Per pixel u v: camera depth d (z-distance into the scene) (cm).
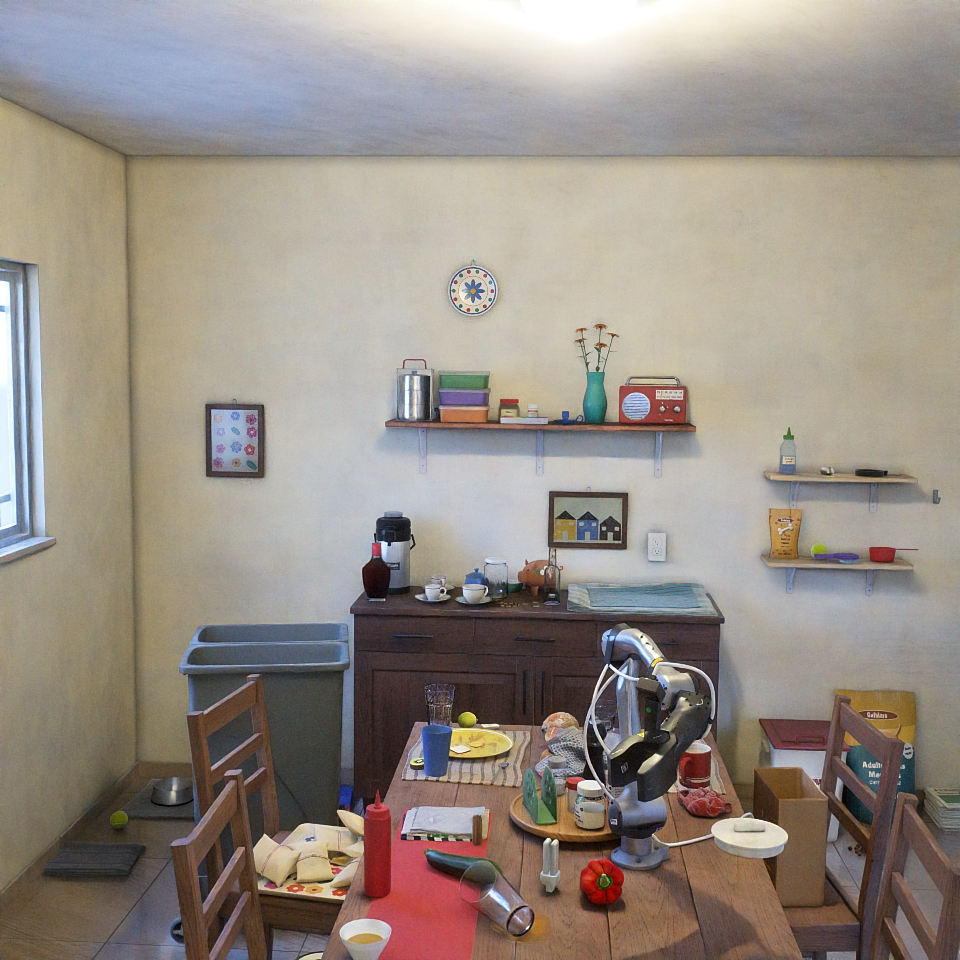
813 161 453.6
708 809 269.0
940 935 207.6
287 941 358.8
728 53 303.2
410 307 470.0
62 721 420.7
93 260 440.7
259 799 354.8
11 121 373.3
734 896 229.0
